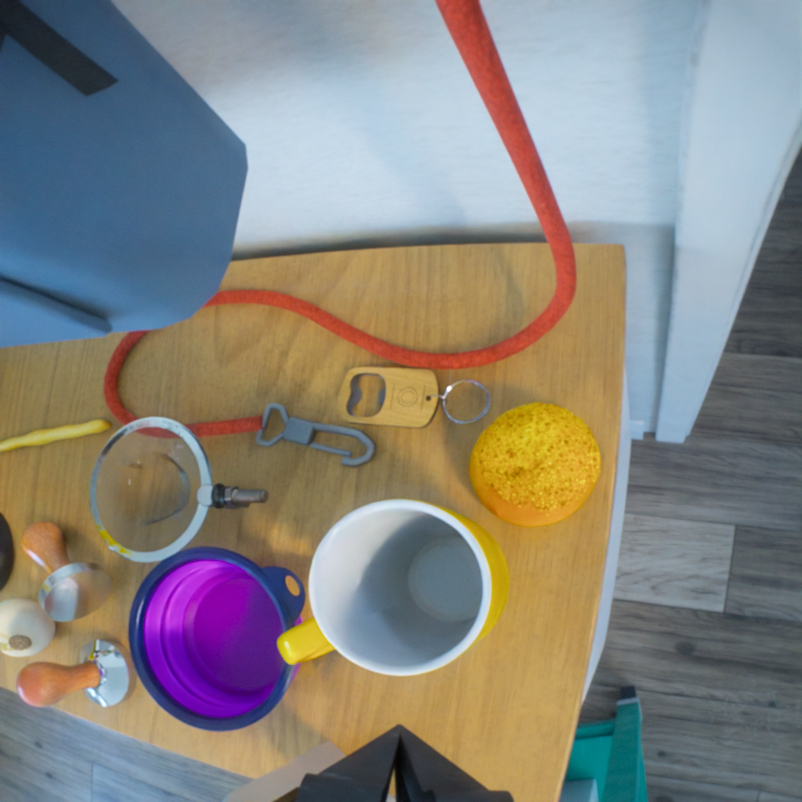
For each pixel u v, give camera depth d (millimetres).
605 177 317
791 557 934
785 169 266
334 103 290
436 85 263
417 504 305
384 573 390
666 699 1020
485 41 152
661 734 1019
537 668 377
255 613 463
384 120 301
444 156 330
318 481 449
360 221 435
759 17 177
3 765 1766
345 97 283
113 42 176
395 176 362
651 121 256
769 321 955
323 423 449
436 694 405
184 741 490
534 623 380
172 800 1478
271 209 430
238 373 482
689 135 241
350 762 182
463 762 394
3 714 1764
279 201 416
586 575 367
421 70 252
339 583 349
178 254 234
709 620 996
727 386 993
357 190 387
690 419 838
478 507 399
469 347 405
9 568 583
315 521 448
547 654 375
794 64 192
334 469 444
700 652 999
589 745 878
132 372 529
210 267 253
